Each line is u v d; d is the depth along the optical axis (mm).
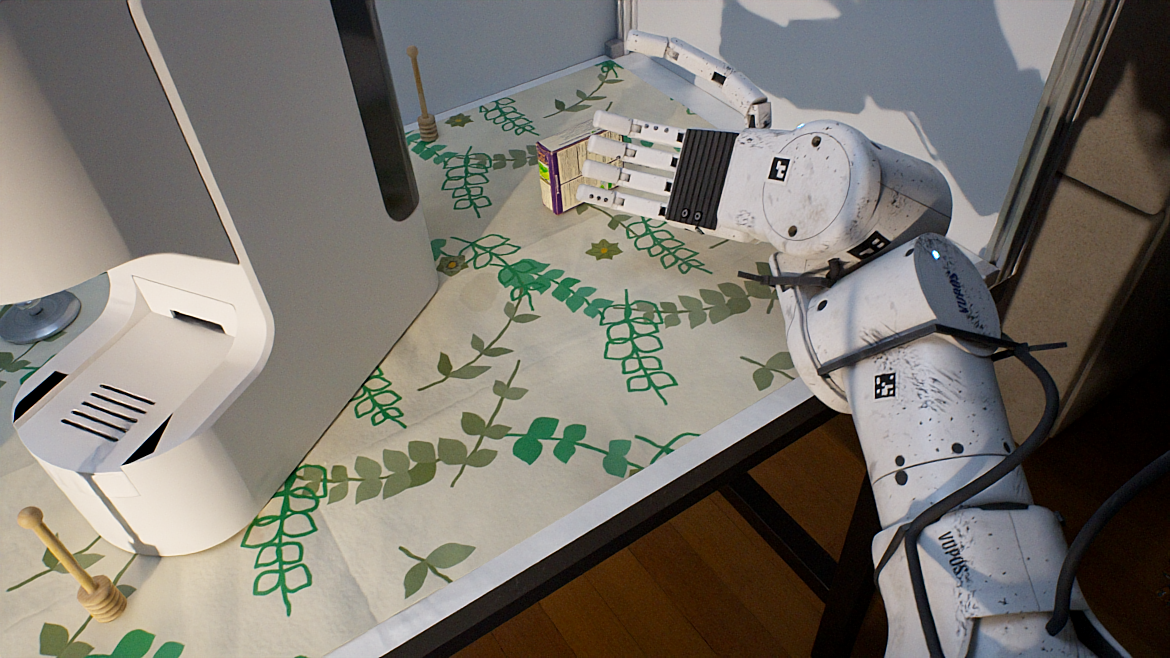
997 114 672
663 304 721
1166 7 1006
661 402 643
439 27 925
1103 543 1400
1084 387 1435
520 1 963
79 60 387
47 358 713
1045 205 1254
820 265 506
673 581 1394
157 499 522
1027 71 635
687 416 632
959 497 396
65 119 387
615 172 674
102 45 396
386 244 655
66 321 743
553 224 815
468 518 577
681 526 1469
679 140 668
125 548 566
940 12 678
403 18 896
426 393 663
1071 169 1195
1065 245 1254
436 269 775
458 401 653
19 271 404
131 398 542
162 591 549
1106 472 1501
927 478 420
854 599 1086
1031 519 401
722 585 1384
